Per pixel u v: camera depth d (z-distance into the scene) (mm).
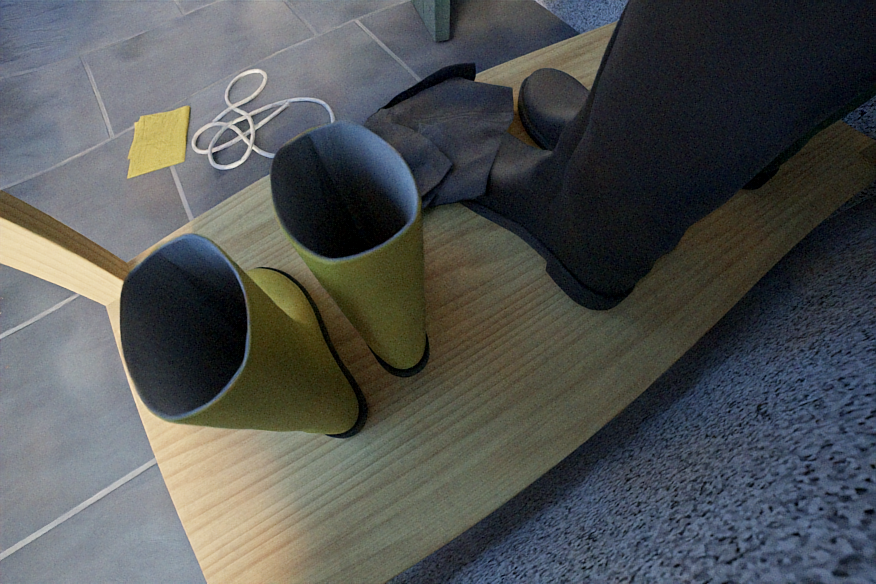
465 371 403
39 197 785
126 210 767
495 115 492
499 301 429
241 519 348
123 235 743
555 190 359
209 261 192
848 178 497
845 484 146
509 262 446
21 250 317
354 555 339
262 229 464
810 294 380
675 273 441
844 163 507
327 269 155
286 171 195
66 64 952
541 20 985
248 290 155
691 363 518
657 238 276
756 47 142
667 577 166
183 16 1026
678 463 271
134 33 1001
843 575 119
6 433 599
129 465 581
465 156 436
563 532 303
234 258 450
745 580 137
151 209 765
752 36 141
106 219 759
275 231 463
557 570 245
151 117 861
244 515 350
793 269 532
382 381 399
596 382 397
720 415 291
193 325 214
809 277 437
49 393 623
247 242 458
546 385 397
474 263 445
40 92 911
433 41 943
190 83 910
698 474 234
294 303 383
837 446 166
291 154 193
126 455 586
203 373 207
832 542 129
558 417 385
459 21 978
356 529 348
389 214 247
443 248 452
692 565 162
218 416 140
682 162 211
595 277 371
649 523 222
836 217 646
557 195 360
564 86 477
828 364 234
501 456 372
